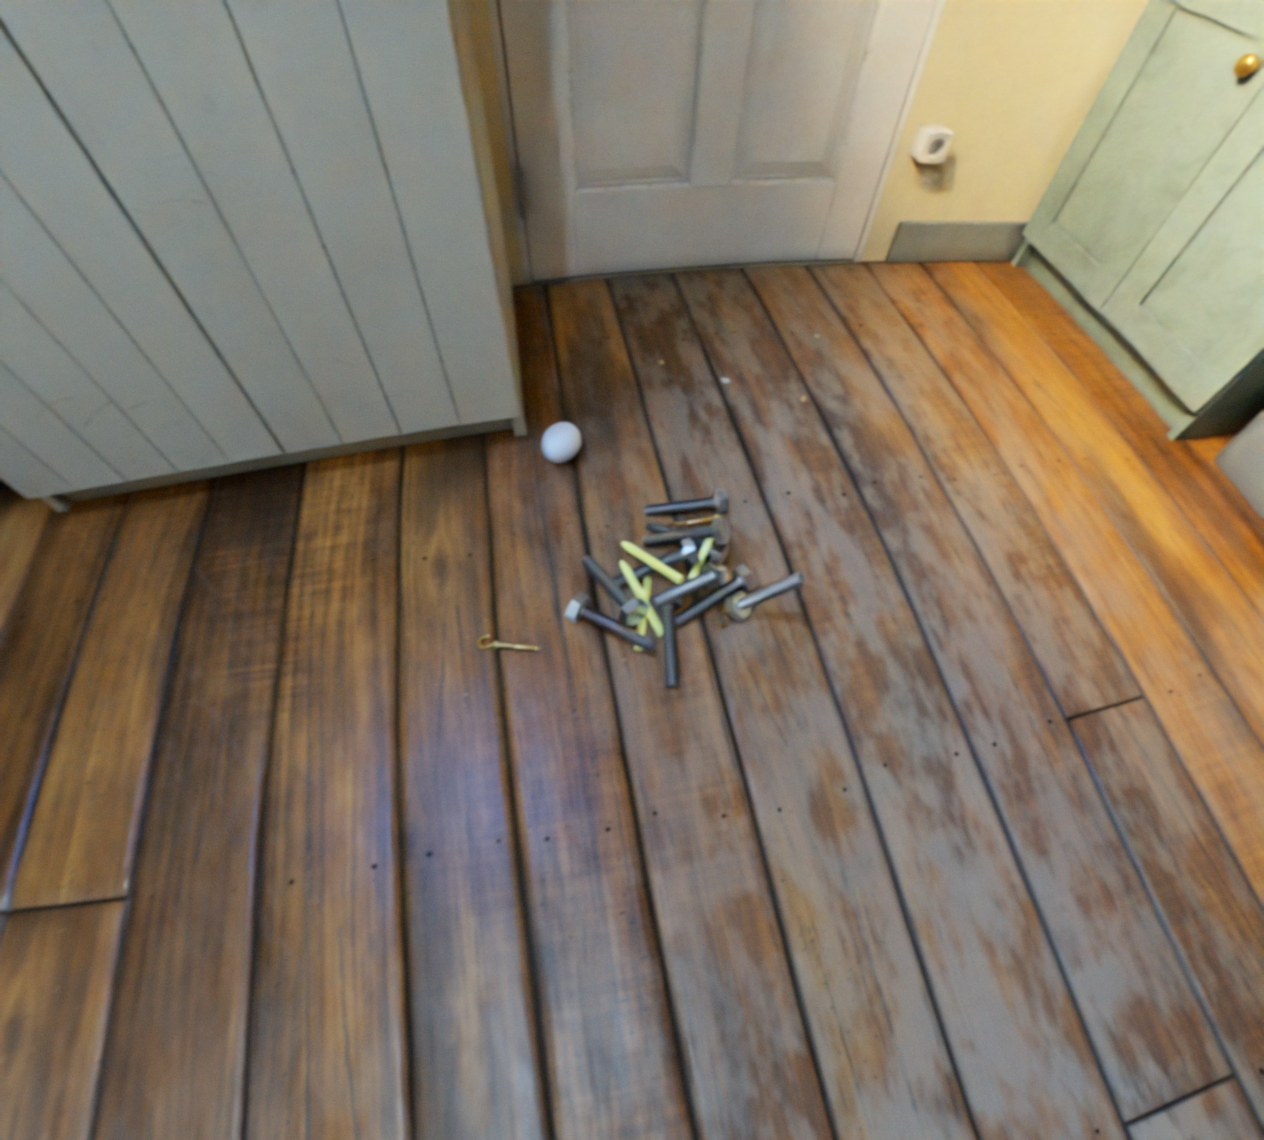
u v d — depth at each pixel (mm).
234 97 499
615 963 611
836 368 1142
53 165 504
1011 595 872
